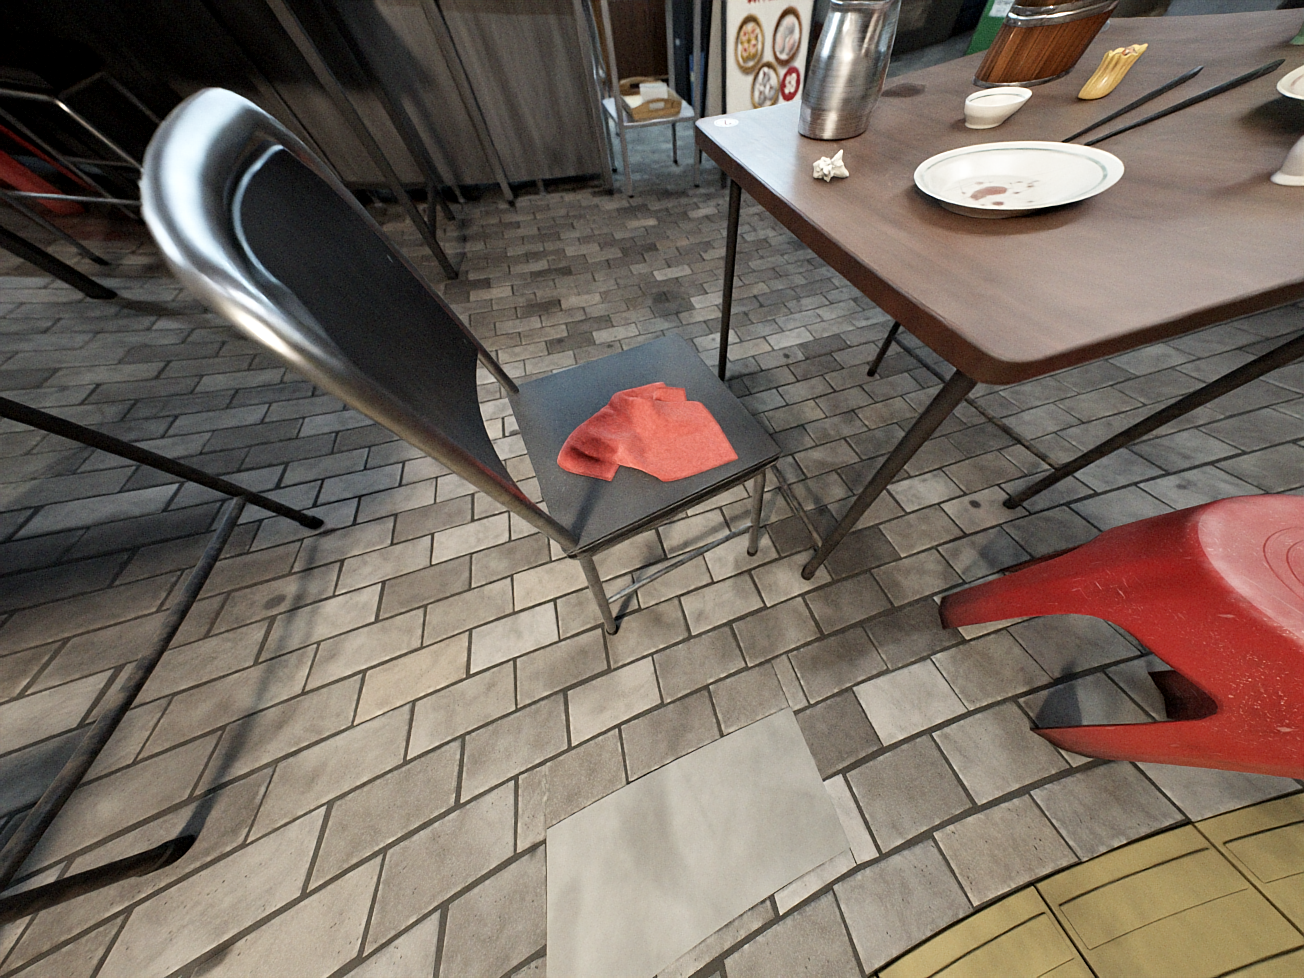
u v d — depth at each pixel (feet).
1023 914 2.163
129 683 2.336
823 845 2.239
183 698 2.807
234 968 2.173
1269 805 2.457
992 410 4.197
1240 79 1.766
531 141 7.284
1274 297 1.095
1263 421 3.997
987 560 3.192
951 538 3.314
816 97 1.889
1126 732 2.107
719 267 6.297
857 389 4.460
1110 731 2.163
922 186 1.439
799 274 6.081
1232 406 4.118
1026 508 3.486
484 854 2.266
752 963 2.044
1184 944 2.171
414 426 0.889
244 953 2.192
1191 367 4.455
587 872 2.200
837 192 1.613
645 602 3.010
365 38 6.162
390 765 2.503
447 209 7.183
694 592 3.057
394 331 1.320
